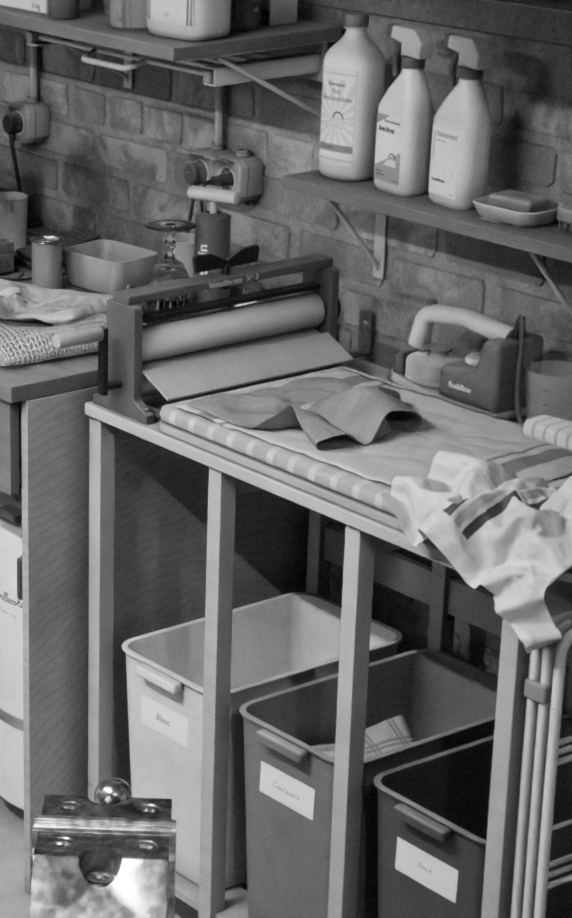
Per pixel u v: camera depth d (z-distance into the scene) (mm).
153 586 3950
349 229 3818
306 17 3904
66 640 3881
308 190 3728
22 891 4027
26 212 4448
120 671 3969
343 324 3995
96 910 2944
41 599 3825
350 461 3292
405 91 3569
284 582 4116
